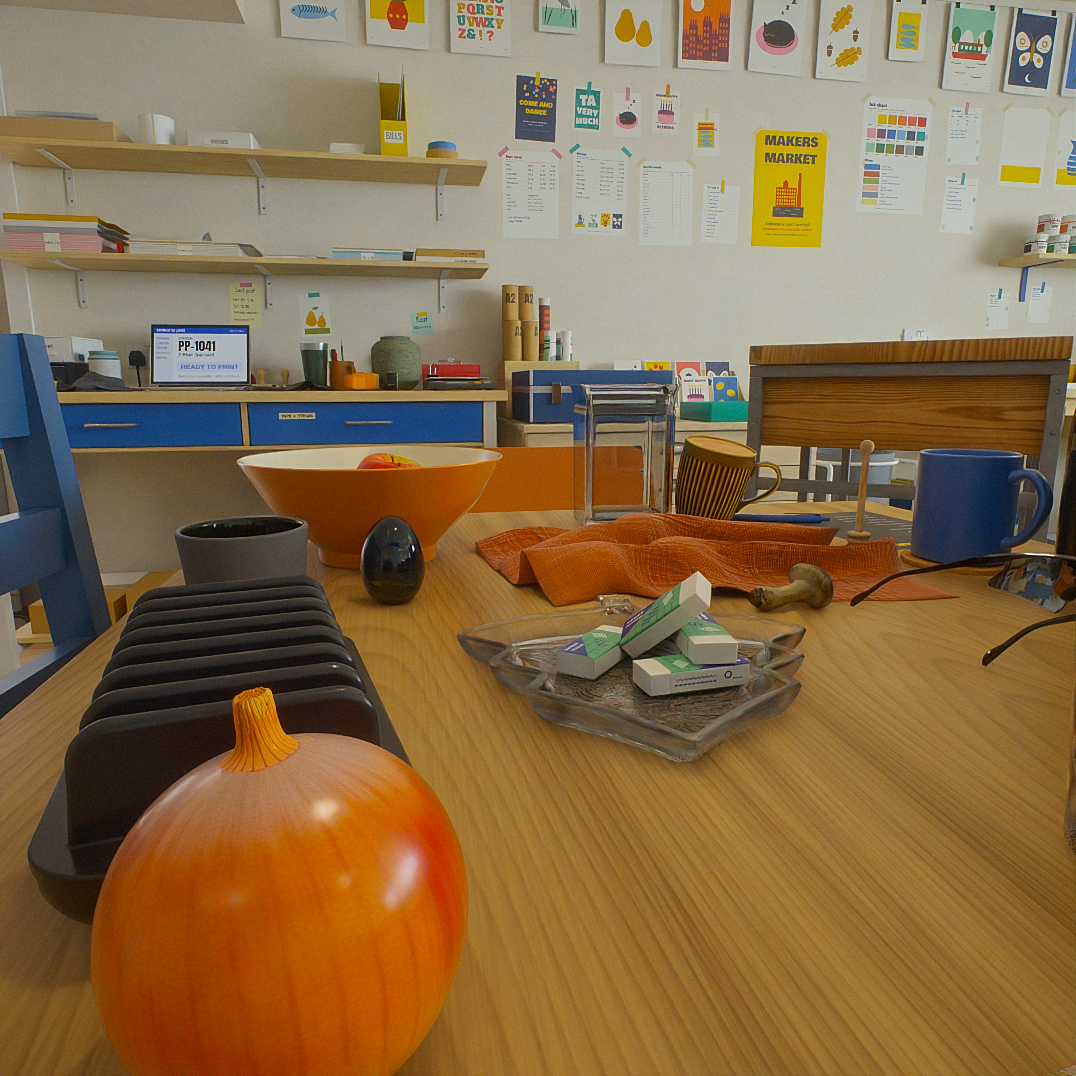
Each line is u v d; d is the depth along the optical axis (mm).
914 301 3119
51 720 366
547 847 264
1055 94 3055
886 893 239
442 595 585
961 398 1278
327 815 151
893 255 3064
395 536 544
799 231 2975
